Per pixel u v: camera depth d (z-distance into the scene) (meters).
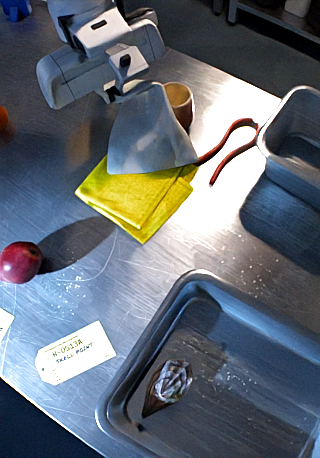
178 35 2.040
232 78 0.795
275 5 1.878
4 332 0.630
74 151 0.744
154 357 0.610
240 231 0.679
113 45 0.491
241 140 0.741
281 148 0.731
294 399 0.580
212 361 0.606
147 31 0.576
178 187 0.708
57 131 0.761
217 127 0.752
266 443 0.559
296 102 0.674
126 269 0.662
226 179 0.713
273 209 0.691
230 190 0.706
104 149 0.743
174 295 0.579
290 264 0.656
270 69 1.941
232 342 0.615
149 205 0.695
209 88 0.786
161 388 0.562
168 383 0.568
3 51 0.852
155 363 0.608
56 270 0.665
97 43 0.481
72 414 0.584
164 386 0.564
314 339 0.550
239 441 0.562
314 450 0.540
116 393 0.540
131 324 0.631
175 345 0.617
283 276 0.650
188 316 0.632
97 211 0.699
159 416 0.579
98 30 0.485
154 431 0.572
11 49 0.852
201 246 0.672
